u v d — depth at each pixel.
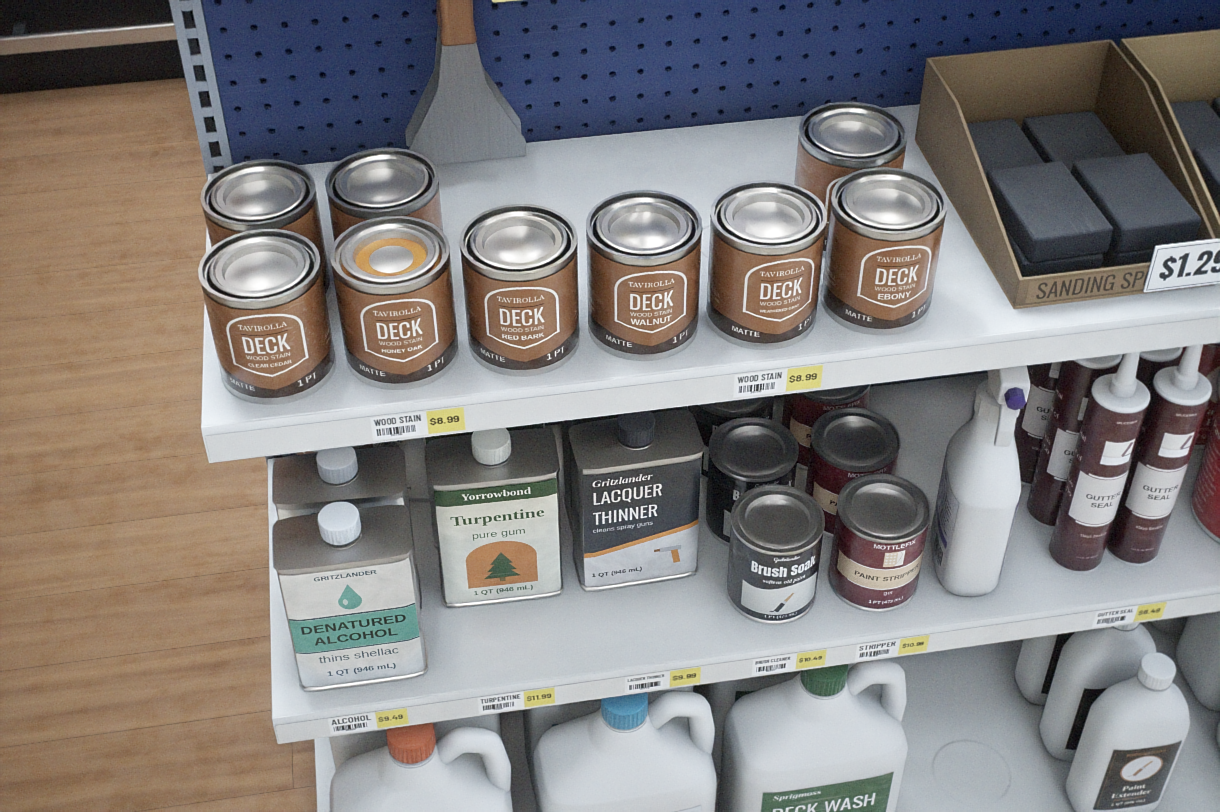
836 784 1.595
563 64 1.411
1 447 2.457
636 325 1.207
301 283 1.222
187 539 2.313
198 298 2.726
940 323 1.262
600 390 1.216
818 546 1.452
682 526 1.488
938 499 1.514
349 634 1.395
